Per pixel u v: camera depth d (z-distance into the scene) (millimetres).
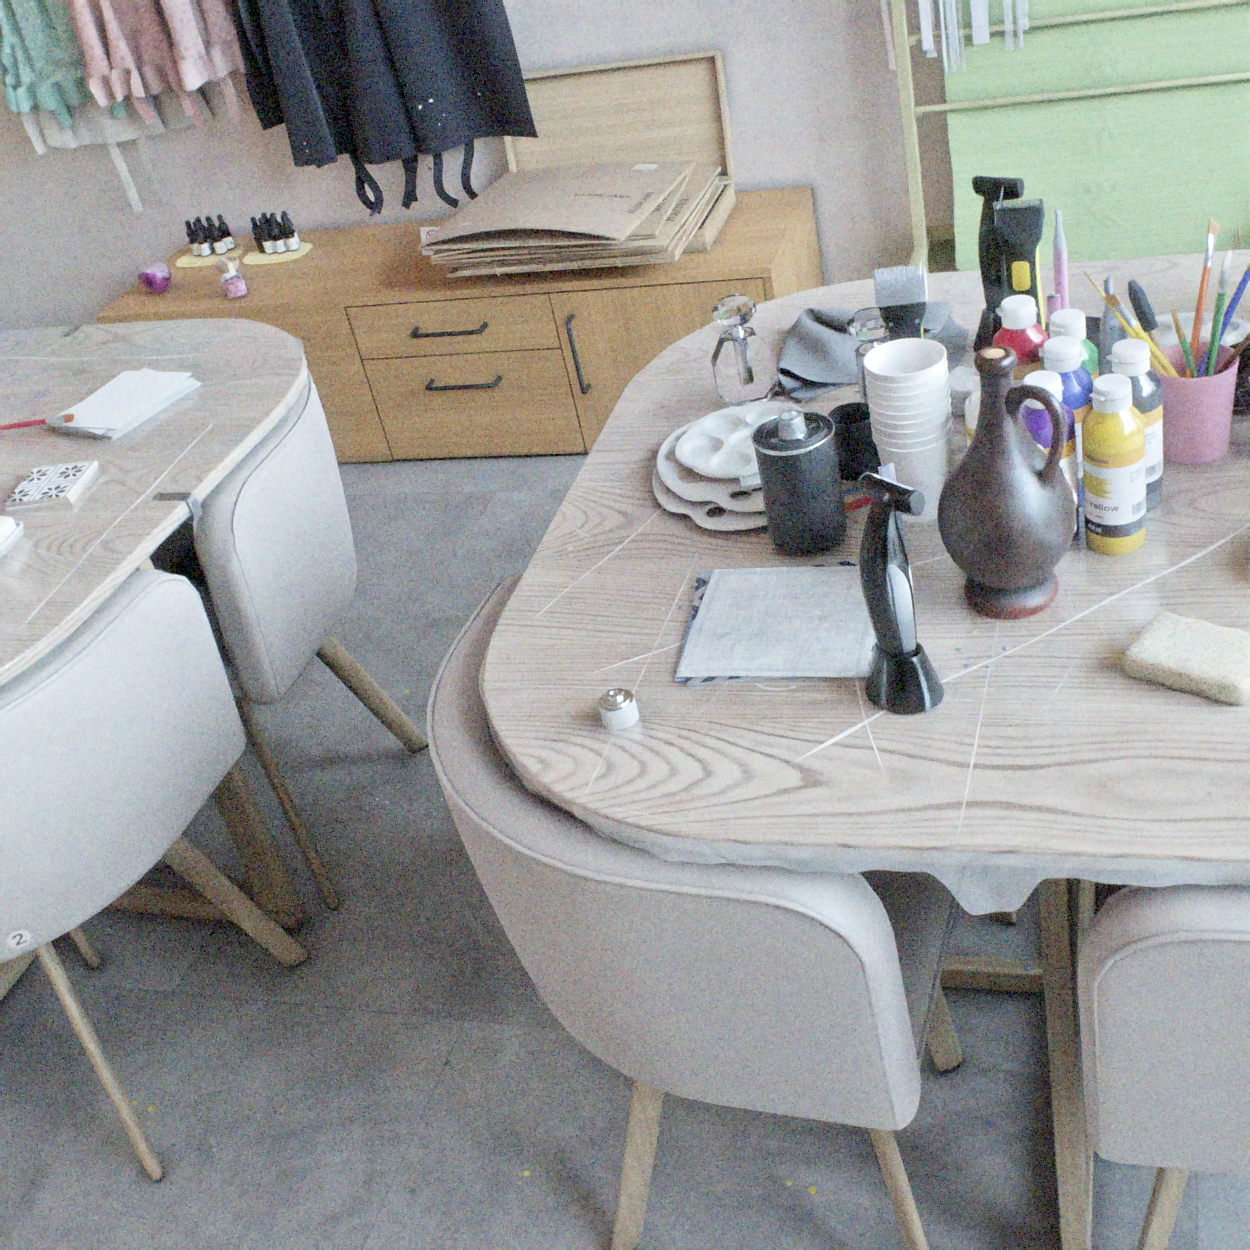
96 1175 2000
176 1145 2016
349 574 2249
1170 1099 1201
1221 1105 1191
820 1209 1762
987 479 1284
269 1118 2023
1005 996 1961
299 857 2447
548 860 1267
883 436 1466
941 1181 1763
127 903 2396
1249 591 1325
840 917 1191
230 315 3414
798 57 3202
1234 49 2861
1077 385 1411
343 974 2215
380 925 2284
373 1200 1887
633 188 3164
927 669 1267
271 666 2058
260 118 3479
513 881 1327
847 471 1595
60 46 3544
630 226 2997
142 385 2146
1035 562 1300
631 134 3360
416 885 2341
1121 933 1120
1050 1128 1792
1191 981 1108
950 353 1790
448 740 1419
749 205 3310
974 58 2992
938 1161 1784
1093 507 1388
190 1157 1995
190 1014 2207
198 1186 1955
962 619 1369
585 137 3393
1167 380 1463
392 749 2635
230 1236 1883
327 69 3401
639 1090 1650
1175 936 1088
